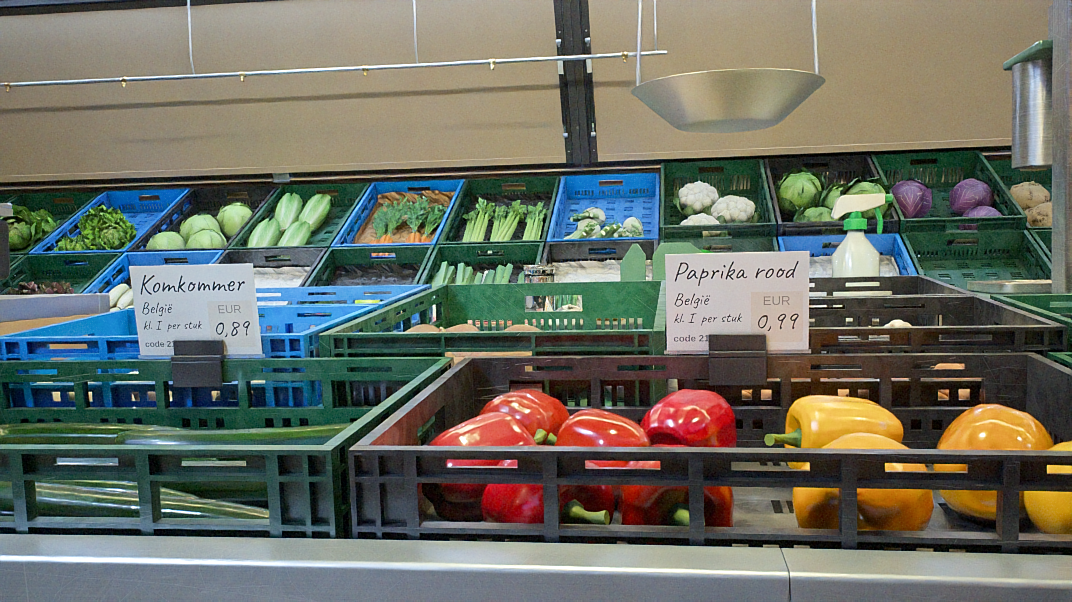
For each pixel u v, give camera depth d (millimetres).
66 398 1193
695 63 3677
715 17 3577
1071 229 1465
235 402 1162
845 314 1318
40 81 4030
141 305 1131
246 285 1108
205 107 4007
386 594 648
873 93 3663
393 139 3988
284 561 660
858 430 877
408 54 3786
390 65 3612
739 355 1032
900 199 3534
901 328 1034
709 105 1669
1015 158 1642
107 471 743
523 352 1133
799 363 1031
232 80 3929
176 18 3816
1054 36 1502
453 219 3779
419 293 1568
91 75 3989
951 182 3831
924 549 756
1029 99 1612
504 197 4079
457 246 3536
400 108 3911
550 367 1102
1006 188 3453
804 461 668
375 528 709
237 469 728
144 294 1127
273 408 1124
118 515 790
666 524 721
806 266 1017
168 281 1120
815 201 3624
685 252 1831
